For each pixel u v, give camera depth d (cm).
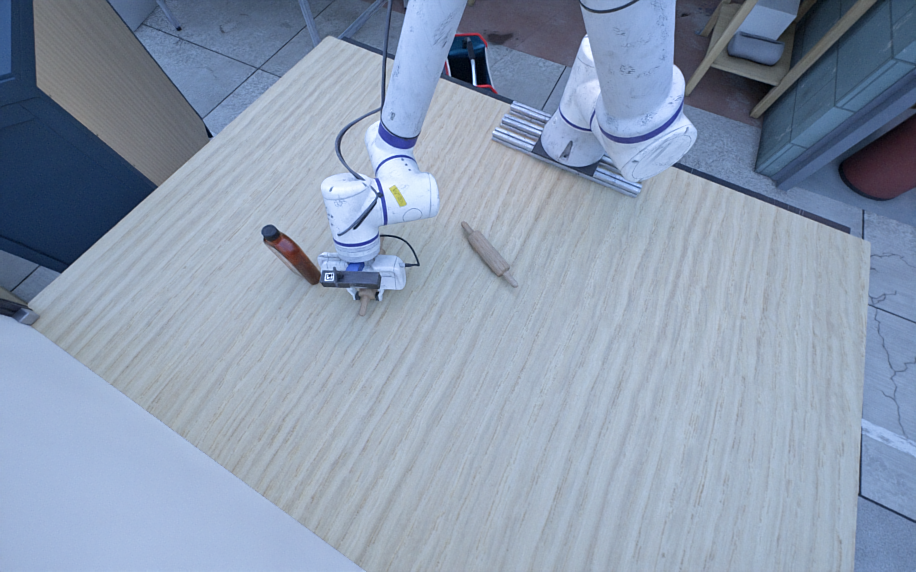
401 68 58.3
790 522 67.6
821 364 80.2
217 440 72.7
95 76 106.6
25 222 100.9
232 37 247.8
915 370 154.7
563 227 95.0
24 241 105.4
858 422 75.1
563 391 77.3
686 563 64.8
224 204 97.3
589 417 75.1
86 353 80.0
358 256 71.4
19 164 88.5
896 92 145.4
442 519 67.3
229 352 80.3
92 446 53.1
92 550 36.8
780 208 98.1
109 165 97.9
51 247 111.0
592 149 95.0
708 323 84.0
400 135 68.4
